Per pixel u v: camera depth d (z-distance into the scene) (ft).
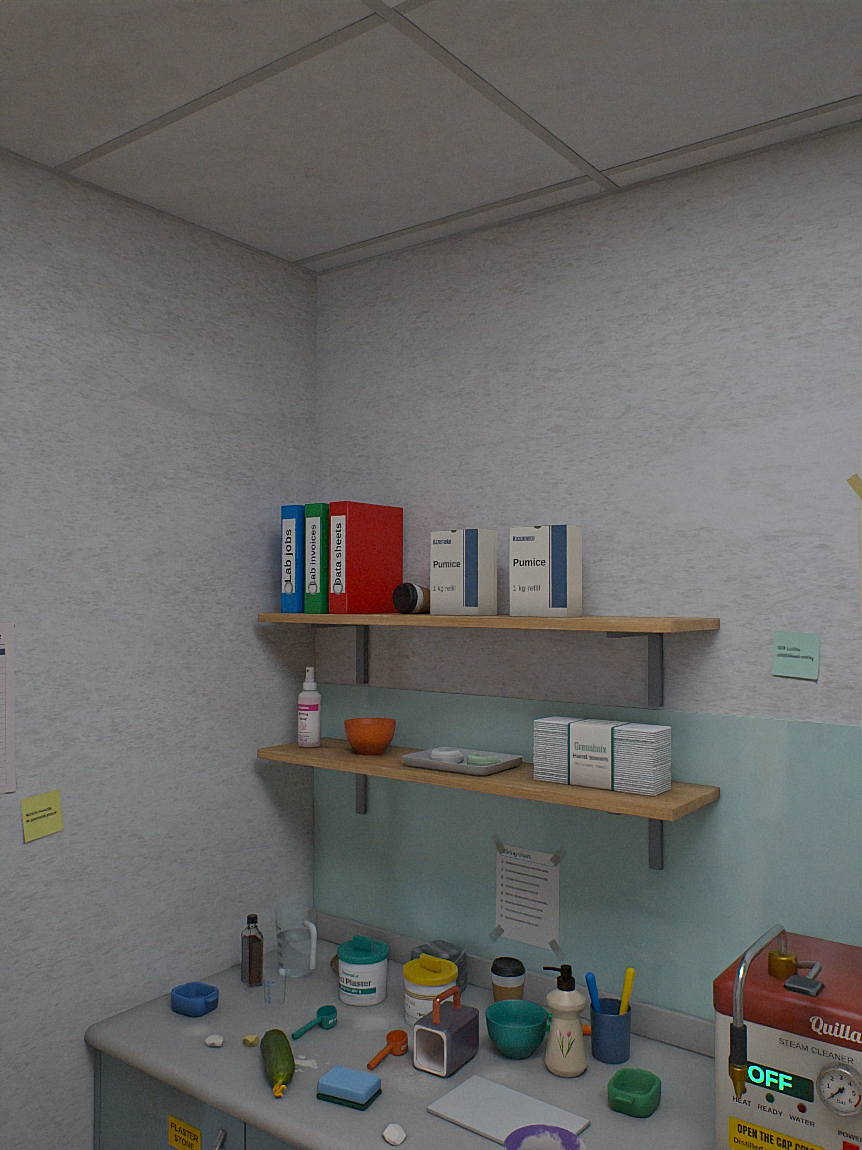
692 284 5.663
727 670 5.488
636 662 5.831
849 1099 4.004
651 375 5.809
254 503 6.979
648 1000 5.718
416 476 6.898
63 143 5.342
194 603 6.520
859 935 5.013
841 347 5.146
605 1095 5.019
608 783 5.364
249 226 6.550
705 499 5.588
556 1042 5.229
